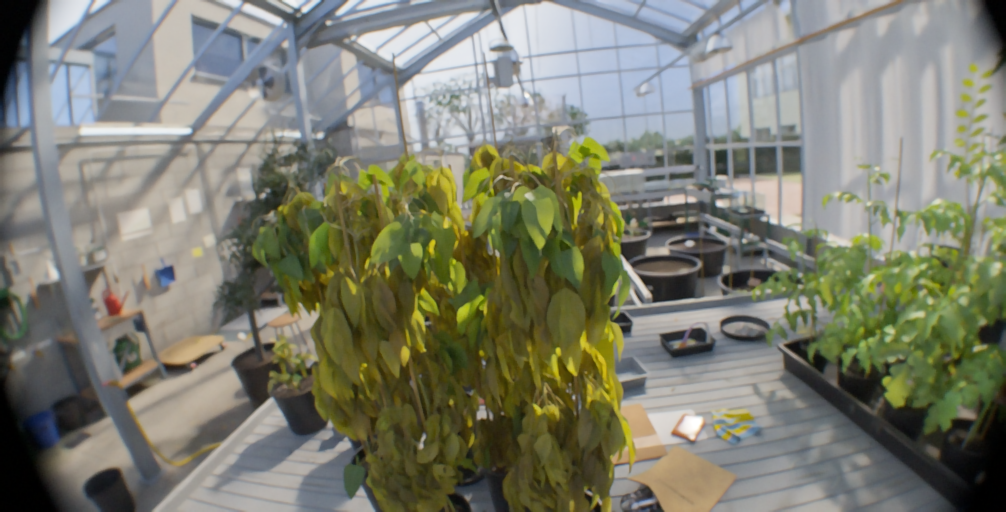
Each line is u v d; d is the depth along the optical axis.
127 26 3.808
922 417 0.772
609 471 0.597
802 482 0.858
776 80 4.429
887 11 2.334
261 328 4.557
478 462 0.824
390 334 0.565
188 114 4.513
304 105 4.274
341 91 7.726
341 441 1.322
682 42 6.808
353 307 0.555
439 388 0.665
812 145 3.644
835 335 1.058
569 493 0.602
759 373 1.401
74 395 2.435
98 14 3.787
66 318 2.578
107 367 1.767
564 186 0.615
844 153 3.151
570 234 0.572
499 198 0.517
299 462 1.208
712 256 4.474
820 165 3.608
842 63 2.947
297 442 1.314
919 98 2.124
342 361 0.567
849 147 3.098
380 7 3.949
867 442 0.909
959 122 1.849
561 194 0.595
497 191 0.593
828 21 3.020
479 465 0.827
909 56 2.158
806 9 3.319
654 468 1.040
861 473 0.814
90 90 3.201
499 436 0.827
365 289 0.560
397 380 0.710
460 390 0.673
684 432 1.151
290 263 0.718
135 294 3.436
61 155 2.602
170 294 3.926
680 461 1.047
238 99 5.530
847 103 3.014
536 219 0.474
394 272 0.556
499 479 0.842
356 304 0.556
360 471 0.667
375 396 0.733
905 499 0.677
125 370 3.010
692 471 0.999
